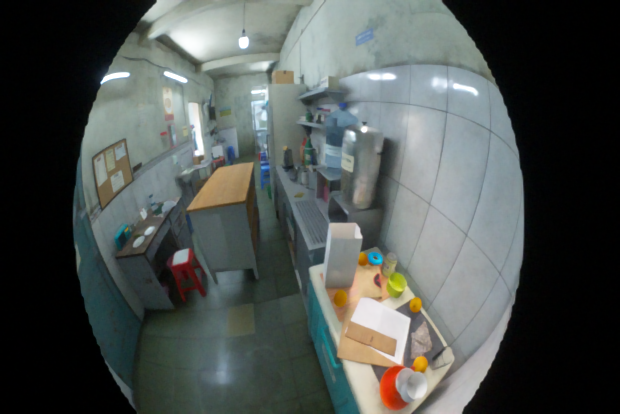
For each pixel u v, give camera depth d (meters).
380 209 0.991
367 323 0.599
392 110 0.778
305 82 2.135
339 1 0.846
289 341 1.300
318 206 1.366
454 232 0.504
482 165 0.316
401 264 0.886
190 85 3.035
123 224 1.051
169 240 1.698
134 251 1.002
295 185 1.731
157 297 1.263
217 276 1.864
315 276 0.836
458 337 0.414
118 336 0.619
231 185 1.686
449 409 0.126
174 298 1.517
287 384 1.002
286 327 1.409
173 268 1.355
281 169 2.199
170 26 0.885
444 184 0.539
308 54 1.816
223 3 1.014
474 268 0.385
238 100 5.989
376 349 0.503
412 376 0.302
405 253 0.847
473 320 0.343
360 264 0.847
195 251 2.203
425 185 0.656
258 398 0.895
